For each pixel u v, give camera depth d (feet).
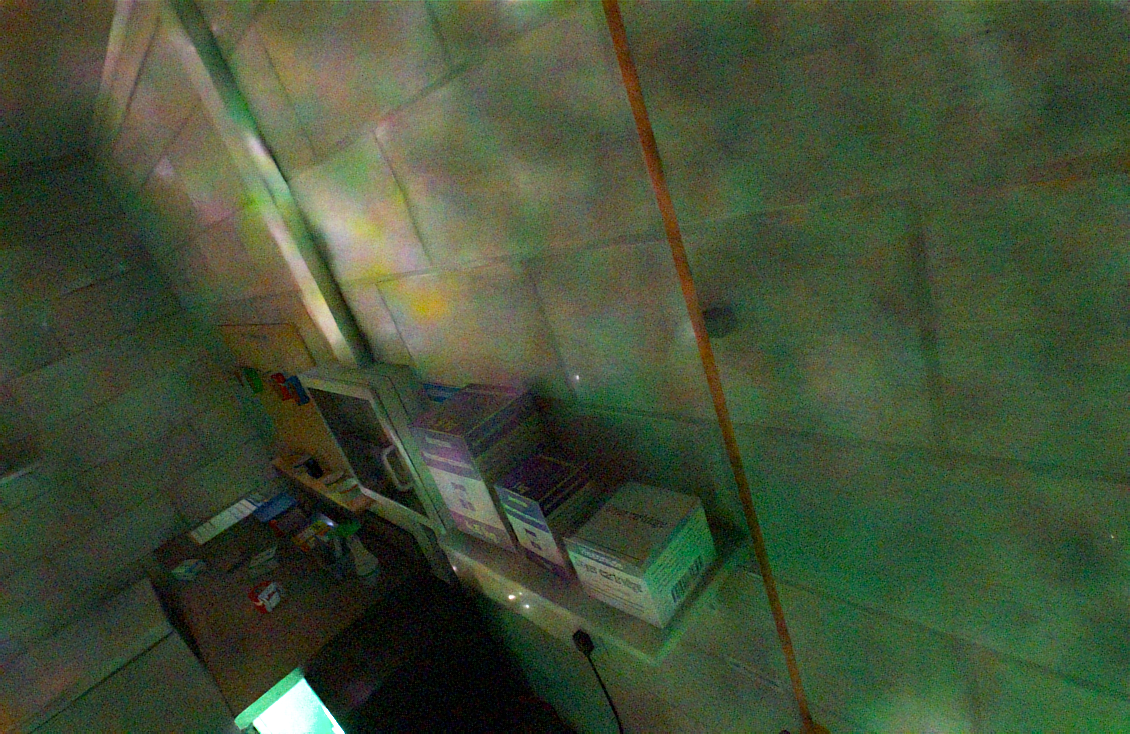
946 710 2.069
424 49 2.268
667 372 2.210
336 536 5.578
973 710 1.992
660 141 1.749
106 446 8.083
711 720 3.350
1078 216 1.176
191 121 4.461
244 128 3.598
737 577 2.529
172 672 7.042
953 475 1.625
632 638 2.054
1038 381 1.368
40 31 4.322
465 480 2.673
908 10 1.202
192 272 6.968
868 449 1.775
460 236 2.720
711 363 1.837
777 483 2.098
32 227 7.478
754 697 2.909
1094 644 1.582
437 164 2.571
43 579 7.714
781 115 1.475
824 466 1.917
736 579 2.541
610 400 2.539
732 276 1.805
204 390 8.826
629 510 2.228
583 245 2.198
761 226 1.659
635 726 4.216
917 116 1.280
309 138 3.278
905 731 2.269
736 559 2.266
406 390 3.822
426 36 2.225
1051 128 1.140
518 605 4.694
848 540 1.999
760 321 1.815
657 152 1.615
